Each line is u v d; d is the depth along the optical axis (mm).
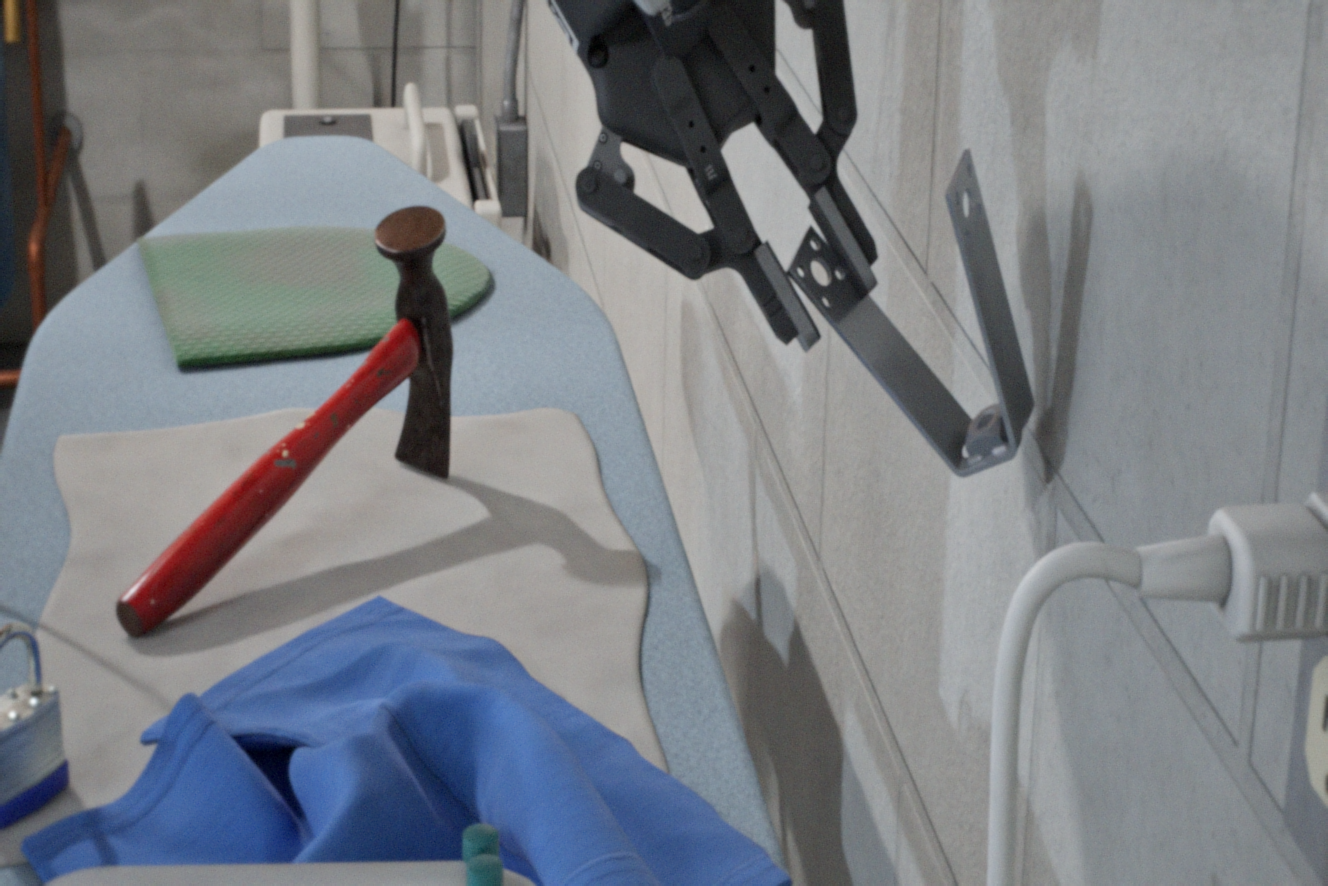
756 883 967
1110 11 870
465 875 729
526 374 1444
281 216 1681
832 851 1382
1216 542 563
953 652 1107
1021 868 1007
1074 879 936
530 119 3154
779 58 1482
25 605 1168
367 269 1566
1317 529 563
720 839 991
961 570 1090
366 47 4106
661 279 2005
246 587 1190
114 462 1313
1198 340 791
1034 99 964
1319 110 692
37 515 1255
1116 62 865
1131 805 868
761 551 1582
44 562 1209
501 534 1252
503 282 1581
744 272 934
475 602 1185
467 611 1176
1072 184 918
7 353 4113
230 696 1082
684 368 1892
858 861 1316
